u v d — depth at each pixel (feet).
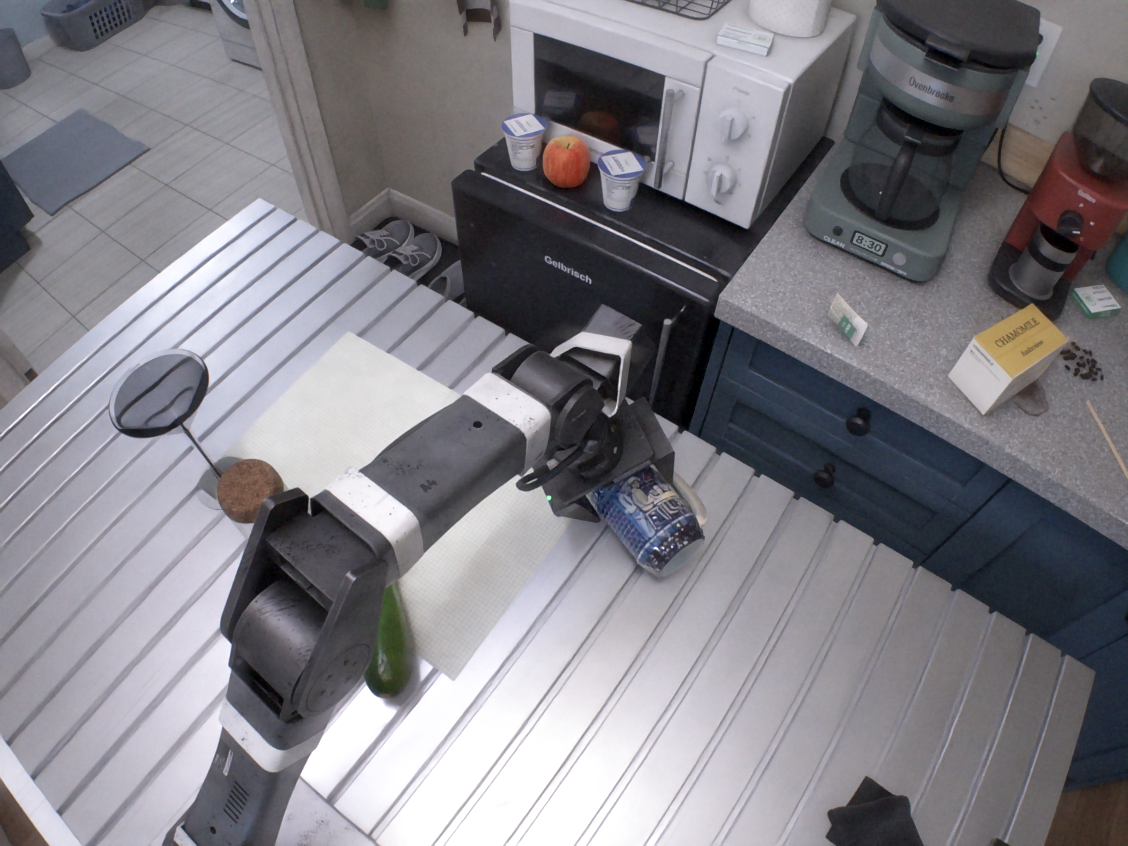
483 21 4.983
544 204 3.520
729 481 2.765
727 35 2.852
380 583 1.288
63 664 2.306
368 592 1.265
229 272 3.482
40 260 7.418
